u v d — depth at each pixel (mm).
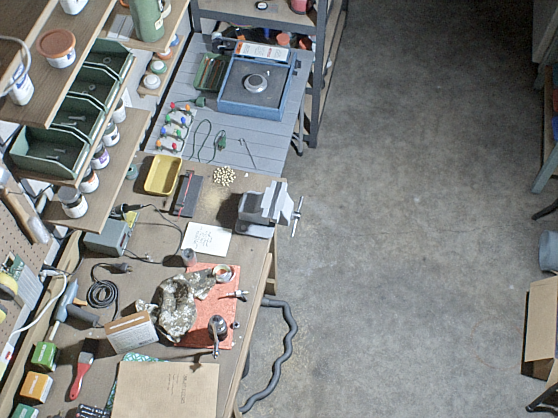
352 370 2809
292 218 2095
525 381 2775
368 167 3376
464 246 3126
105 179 1942
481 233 3163
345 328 2911
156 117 2700
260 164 2496
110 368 1888
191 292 1961
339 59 3787
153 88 2408
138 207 2038
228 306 1984
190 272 2035
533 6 3847
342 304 2972
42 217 1876
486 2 4039
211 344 1920
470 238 3149
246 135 2571
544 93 3396
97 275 2048
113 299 2004
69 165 1660
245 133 2577
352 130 3506
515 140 3462
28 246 1733
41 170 1638
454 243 3135
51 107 1444
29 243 1735
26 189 1745
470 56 3792
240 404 2736
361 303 2974
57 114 1751
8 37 1085
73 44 1474
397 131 3500
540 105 3591
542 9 3596
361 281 3033
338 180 3335
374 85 3677
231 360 1899
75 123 1715
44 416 1816
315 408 2724
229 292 2009
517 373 2794
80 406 1806
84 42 1552
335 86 3675
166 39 1959
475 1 4045
